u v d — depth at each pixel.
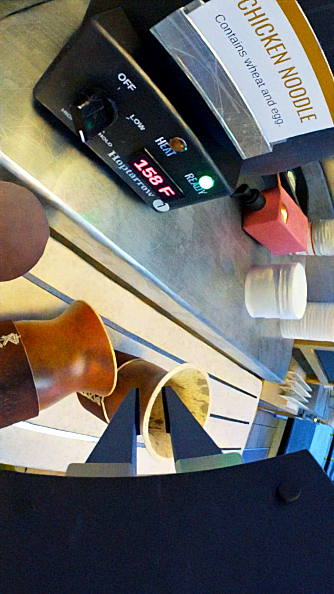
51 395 0.181
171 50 0.109
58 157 0.204
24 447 0.231
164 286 0.306
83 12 0.197
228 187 0.200
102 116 0.157
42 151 0.193
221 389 0.521
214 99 0.132
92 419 0.298
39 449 0.243
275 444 3.228
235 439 0.583
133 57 0.123
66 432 0.268
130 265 0.274
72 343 0.201
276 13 0.074
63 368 0.189
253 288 0.446
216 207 0.390
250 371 0.726
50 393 0.180
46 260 0.261
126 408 0.121
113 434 0.099
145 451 0.362
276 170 0.235
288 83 0.109
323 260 1.002
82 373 0.202
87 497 0.052
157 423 0.264
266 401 0.824
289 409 1.058
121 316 0.336
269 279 0.429
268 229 0.428
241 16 0.082
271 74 0.108
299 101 0.116
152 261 0.291
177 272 0.322
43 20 0.165
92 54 0.120
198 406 0.260
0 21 0.133
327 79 0.096
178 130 0.163
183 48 0.106
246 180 0.476
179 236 0.325
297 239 0.435
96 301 0.308
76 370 0.198
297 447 4.614
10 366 0.157
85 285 0.297
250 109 0.131
